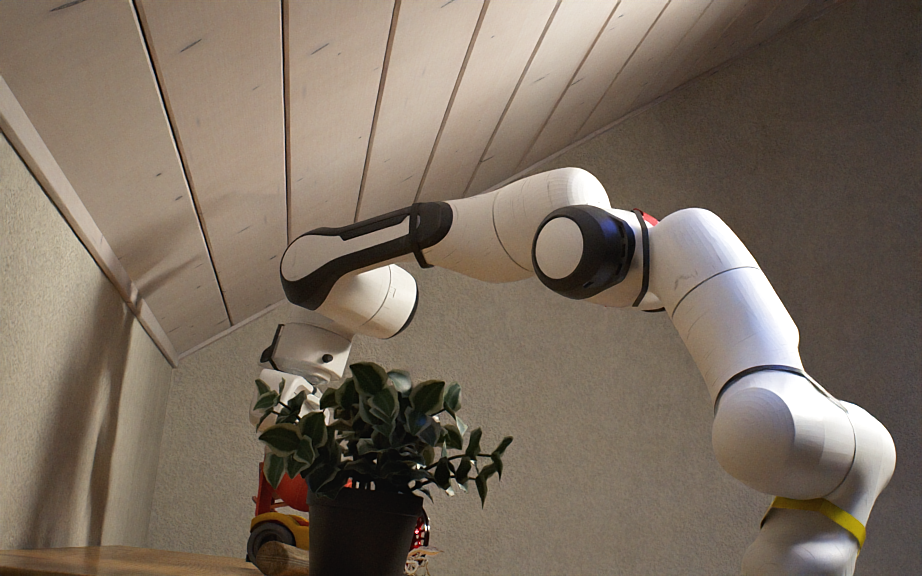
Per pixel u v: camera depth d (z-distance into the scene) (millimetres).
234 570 1882
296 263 2348
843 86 3720
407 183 2944
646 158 3643
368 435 1552
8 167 1493
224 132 1922
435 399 1474
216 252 2595
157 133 1775
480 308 3549
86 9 1324
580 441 3525
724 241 2070
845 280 3646
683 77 3578
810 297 3631
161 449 3429
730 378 1957
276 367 2463
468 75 2349
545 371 3542
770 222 3650
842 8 3750
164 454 3428
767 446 1870
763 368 1945
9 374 1634
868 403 3606
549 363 3545
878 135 3710
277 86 1855
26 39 1316
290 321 2457
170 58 1556
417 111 2397
